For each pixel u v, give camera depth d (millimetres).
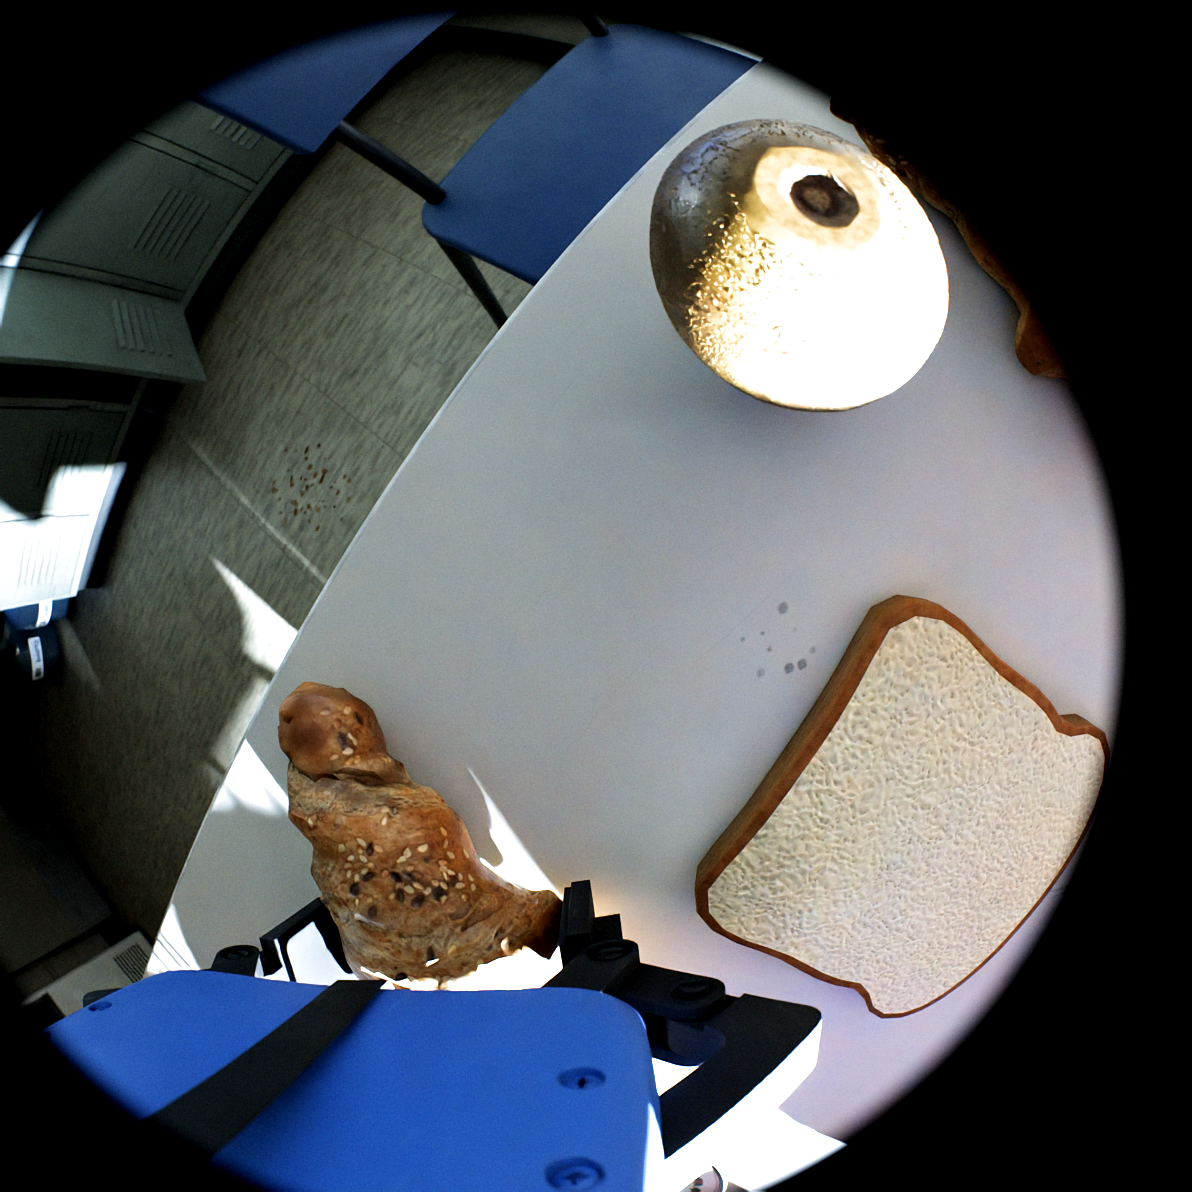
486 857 160
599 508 133
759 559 122
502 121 370
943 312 50
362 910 127
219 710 1235
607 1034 60
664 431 125
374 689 164
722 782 133
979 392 92
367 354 955
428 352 914
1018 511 93
